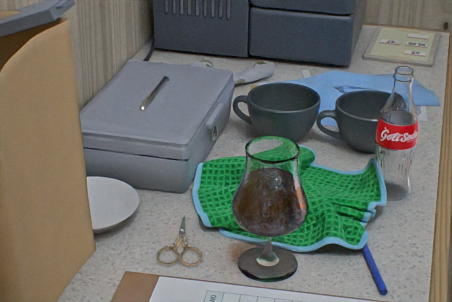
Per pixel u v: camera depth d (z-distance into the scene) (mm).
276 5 1450
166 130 1085
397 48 1559
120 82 1218
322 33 1453
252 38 1490
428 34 1626
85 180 945
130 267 964
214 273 956
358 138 1185
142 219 1053
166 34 1526
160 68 1266
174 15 1505
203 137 1136
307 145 1232
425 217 1064
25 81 801
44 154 864
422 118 1313
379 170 1083
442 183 1139
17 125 792
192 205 1083
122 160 1098
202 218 1027
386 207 1084
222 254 989
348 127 1184
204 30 1504
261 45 1490
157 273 955
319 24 1447
